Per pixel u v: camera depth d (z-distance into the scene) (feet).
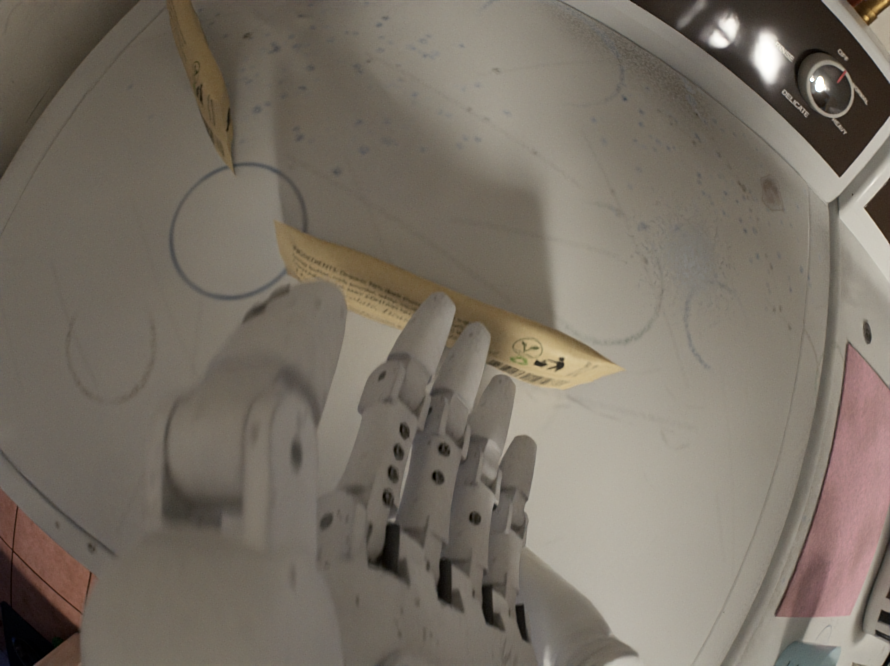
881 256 1.162
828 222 1.145
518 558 0.434
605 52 1.016
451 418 0.435
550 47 0.978
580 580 0.759
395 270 0.596
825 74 0.809
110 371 0.668
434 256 0.819
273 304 0.185
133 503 0.633
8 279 0.635
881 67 0.699
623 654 0.320
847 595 0.911
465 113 0.890
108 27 0.937
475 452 0.456
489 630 0.301
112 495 0.626
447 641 0.246
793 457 0.936
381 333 0.777
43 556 2.686
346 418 0.741
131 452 0.651
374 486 0.308
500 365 0.718
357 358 0.762
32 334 0.635
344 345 0.762
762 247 1.001
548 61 0.966
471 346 0.497
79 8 0.749
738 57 0.966
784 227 1.042
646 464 0.826
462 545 0.378
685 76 1.101
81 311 0.671
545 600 0.424
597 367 0.639
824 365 1.058
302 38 0.858
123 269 0.703
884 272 1.202
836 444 0.972
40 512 0.587
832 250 1.160
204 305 0.726
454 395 0.453
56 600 2.600
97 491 0.619
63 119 0.733
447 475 0.390
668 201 0.952
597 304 0.865
